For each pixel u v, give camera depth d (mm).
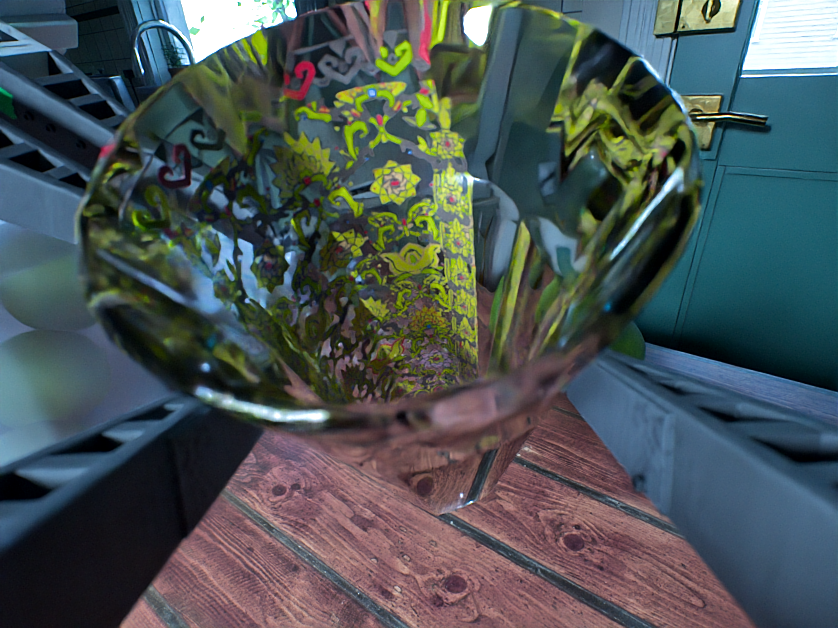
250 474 308
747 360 1063
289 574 246
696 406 60
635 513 267
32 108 127
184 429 62
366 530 267
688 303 1078
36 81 126
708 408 60
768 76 825
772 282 967
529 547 252
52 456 54
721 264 1008
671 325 1119
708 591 227
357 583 240
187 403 70
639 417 67
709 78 854
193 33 6443
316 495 290
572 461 304
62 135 130
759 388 358
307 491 293
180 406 71
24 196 107
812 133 824
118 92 1711
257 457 321
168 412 71
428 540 259
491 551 251
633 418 69
